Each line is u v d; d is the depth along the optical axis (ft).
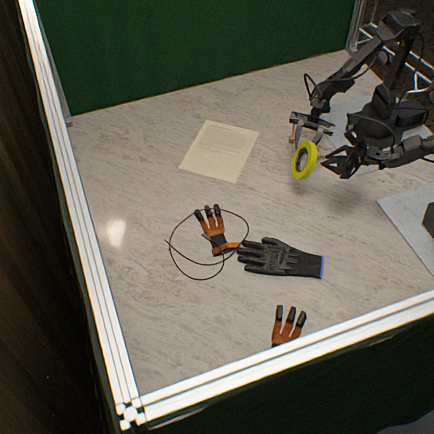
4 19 8.919
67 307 6.170
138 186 5.568
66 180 2.605
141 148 5.955
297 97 6.486
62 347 4.972
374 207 5.288
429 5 13.398
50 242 6.309
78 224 2.417
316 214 5.249
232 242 4.985
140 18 5.733
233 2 5.986
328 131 5.220
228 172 5.665
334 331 2.030
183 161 5.795
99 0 5.402
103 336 2.043
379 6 13.433
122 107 6.451
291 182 5.545
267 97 6.502
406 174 5.576
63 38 5.569
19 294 3.857
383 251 4.931
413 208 5.230
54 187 8.964
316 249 4.967
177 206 5.369
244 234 5.108
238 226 5.175
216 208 5.237
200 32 6.128
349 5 6.612
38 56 3.371
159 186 5.560
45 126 3.066
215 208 5.236
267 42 6.581
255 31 6.406
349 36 6.934
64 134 2.832
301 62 6.972
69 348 5.482
